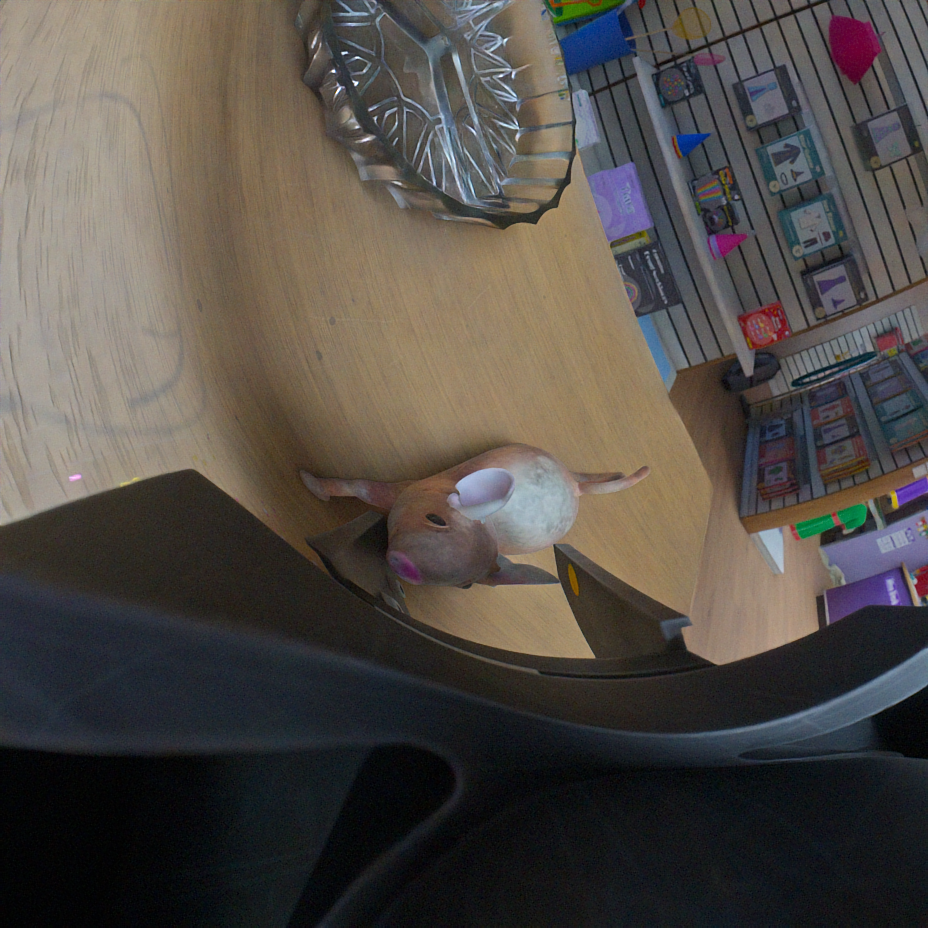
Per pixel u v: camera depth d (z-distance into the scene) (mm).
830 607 2312
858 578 3381
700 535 240
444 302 142
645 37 2297
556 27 2186
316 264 86
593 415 208
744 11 2299
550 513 92
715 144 2234
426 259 142
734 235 1977
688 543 219
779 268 2166
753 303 2150
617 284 318
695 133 2241
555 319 218
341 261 98
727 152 2229
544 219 250
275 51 85
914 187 2190
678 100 2029
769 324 1917
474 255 174
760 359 3233
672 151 1934
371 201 122
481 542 55
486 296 170
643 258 1845
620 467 205
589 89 2276
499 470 77
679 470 268
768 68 2266
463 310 151
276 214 74
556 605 93
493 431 133
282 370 52
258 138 72
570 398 197
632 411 251
